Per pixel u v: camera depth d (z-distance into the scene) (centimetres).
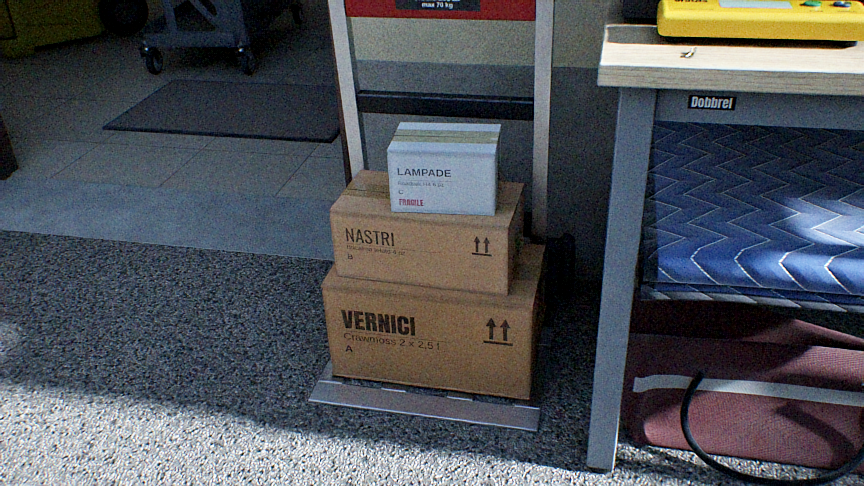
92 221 193.9
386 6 120.5
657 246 99.0
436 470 120.7
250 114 250.4
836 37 84.9
